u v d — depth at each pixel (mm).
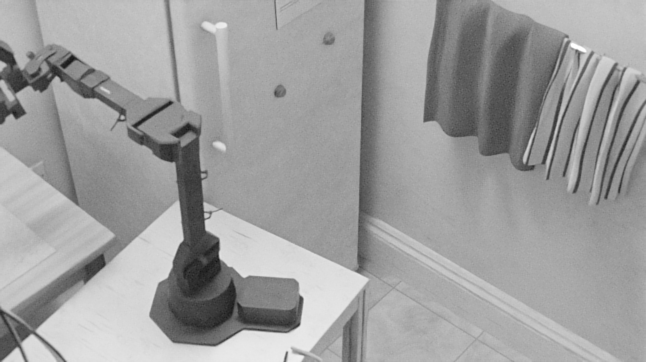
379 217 2809
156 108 1615
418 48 2341
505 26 2005
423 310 2769
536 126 2069
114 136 2251
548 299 2484
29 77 1697
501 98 2119
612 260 2253
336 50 2238
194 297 1770
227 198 2162
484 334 2699
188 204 1652
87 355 1761
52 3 2132
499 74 2070
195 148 1592
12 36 2251
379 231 2822
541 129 2075
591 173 2048
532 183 2310
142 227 2404
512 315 2585
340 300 1876
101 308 1852
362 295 1919
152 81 1994
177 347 1781
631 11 1863
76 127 2376
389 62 2439
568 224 2296
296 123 2245
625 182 2036
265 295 1813
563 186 2244
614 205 2161
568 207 2267
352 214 2664
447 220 2604
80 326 1815
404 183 2649
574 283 2385
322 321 1835
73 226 1955
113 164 2333
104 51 2073
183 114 1594
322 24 2146
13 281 1833
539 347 2575
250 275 1852
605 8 1904
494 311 2630
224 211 2176
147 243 1991
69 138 2441
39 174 2520
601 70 1897
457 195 2523
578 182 2048
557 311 2483
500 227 2471
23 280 1835
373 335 2698
